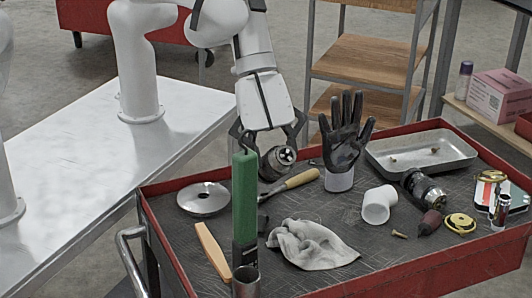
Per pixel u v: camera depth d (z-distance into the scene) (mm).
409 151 1567
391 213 1378
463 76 3243
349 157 1400
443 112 3609
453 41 3205
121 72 1625
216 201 1369
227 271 1201
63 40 4475
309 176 1462
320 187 1459
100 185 1432
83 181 1445
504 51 4357
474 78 3177
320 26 4736
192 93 1822
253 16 1200
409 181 1410
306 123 3099
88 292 2389
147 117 1680
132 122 1670
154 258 1522
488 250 1306
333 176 1414
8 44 1224
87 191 1412
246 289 1083
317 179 1486
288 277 1207
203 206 1354
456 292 2401
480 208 1379
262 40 1203
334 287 1144
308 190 1448
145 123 1673
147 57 1606
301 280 1201
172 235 1310
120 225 2728
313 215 1370
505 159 3193
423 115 3577
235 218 1083
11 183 1313
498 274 1366
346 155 1396
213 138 1702
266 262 1243
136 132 1633
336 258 1241
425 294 1291
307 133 3141
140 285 1215
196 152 1640
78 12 4107
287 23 4784
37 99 3713
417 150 1571
